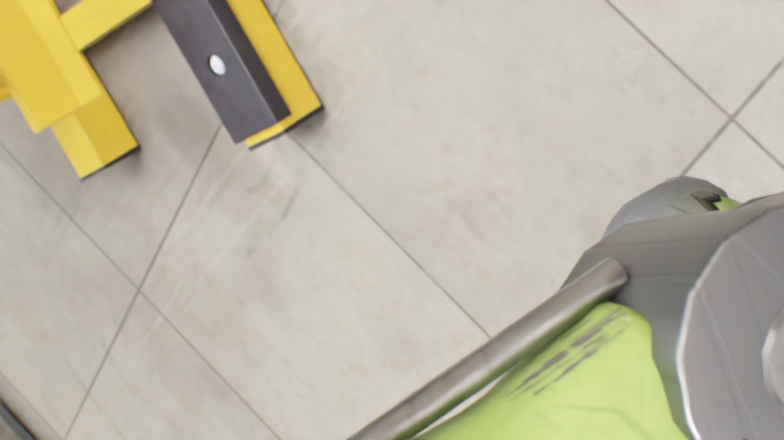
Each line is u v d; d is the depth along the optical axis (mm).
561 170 1198
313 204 1394
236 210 1466
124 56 1465
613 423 90
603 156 1166
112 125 1496
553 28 1141
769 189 1088
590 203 1195
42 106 1207
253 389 1581
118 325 1682
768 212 91
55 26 1225
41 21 1221
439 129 1257
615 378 91
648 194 141
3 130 1647
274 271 1472
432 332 1374
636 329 93
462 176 1265
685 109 1101
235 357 1575
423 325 1377
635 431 90
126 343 1688
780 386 90
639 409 90
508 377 97
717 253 90
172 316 1611
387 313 1400
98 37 1420
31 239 1711
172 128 1469
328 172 1363
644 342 92
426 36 1220
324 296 1444
